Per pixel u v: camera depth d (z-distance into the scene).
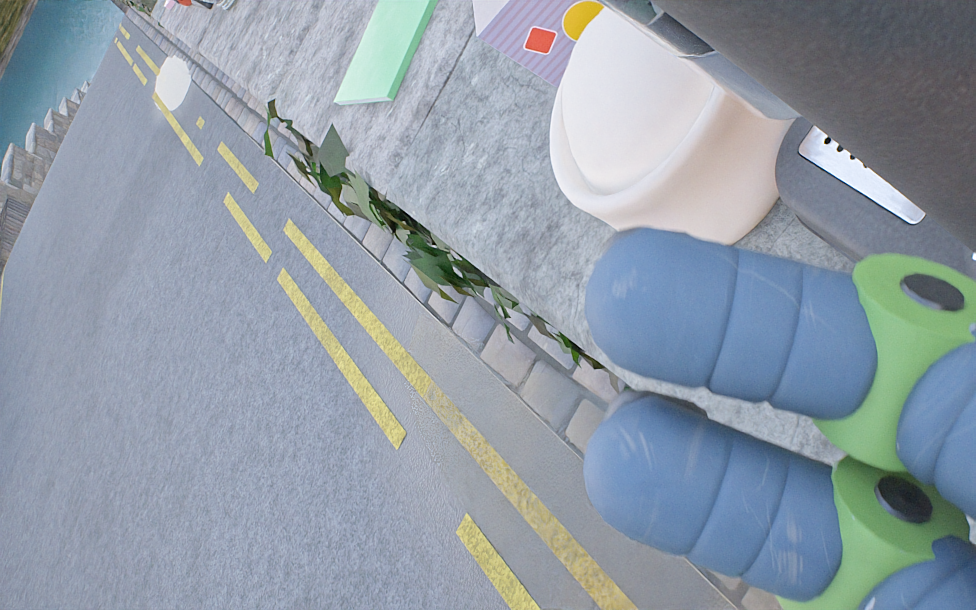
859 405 0.089
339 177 1.404
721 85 0.441
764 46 0.283
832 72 0.286
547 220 0.783
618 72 0.584
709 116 0.547
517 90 0.912
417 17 1.159
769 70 0.296
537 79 0.888
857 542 0.089
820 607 0.093
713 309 0.088
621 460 0.093
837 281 0.089
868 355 0.087
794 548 0.090
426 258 1.039
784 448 0.097
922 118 0.298
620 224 0.614
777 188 0.547
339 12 1.461
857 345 0.087
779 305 0.088
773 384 0.089
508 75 0.939
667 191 0.565
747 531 0.091
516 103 0.903
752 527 0.091
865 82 0.288
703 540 0.093
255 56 1.775
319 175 1.383
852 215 0.493
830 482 0.093
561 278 0.738
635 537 0.096
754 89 0.431
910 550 0.087
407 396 2.880
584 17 0.767
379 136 1.139
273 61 1.661
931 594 0.085
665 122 0.567
